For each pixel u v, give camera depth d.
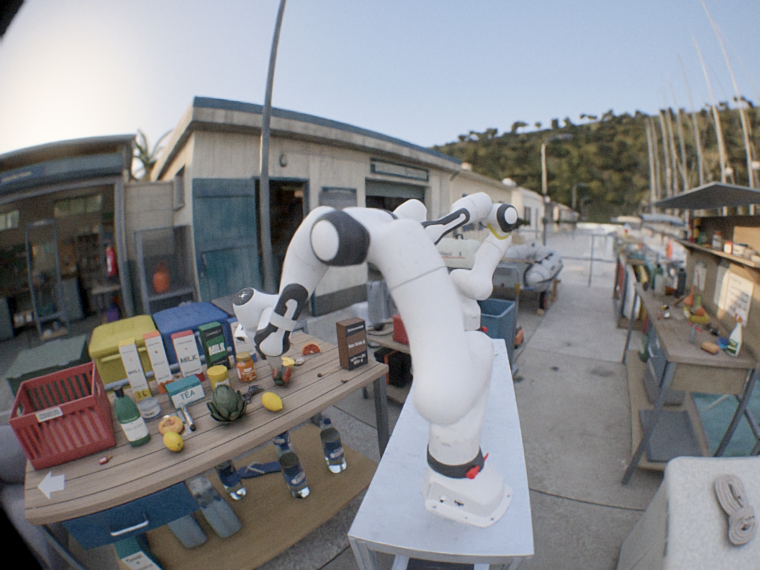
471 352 0.506
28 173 1.048
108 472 0.348
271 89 2.032
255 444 0.680
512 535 0.428
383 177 5.294
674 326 1.254
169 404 0.738
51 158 1.437
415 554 0.426
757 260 0.668
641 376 1.944
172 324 1.301
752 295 0.795
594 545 0.790
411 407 0.942
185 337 0.877
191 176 2.605
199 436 0.631
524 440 1.697
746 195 0.701
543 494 1.215
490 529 0.454
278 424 0.760
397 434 0.803
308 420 1.956
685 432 1.133
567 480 1.275
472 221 1.208
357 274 5.002
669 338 1.122
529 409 2.037
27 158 1.034
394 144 4.991
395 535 0.454
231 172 3.004
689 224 1.727
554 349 3.042
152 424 0.611
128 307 2.757
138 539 0.385
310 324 4.024
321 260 0.513
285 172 3.644
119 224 2.598
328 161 4.223
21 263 1.946
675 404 1.450
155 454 0.498
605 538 0.806
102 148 2.152
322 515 0.927
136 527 0.290
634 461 1.077
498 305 2.591
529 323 3.908
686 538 0.308
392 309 3.399
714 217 1.346
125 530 0.257
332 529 1.055
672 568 0.246
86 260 3.436
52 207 2.624
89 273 3.516
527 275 3.938
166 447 0.542
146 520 0.329
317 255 0.517
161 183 3.216
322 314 4.434
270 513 0.884
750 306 0.806
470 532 0.453
